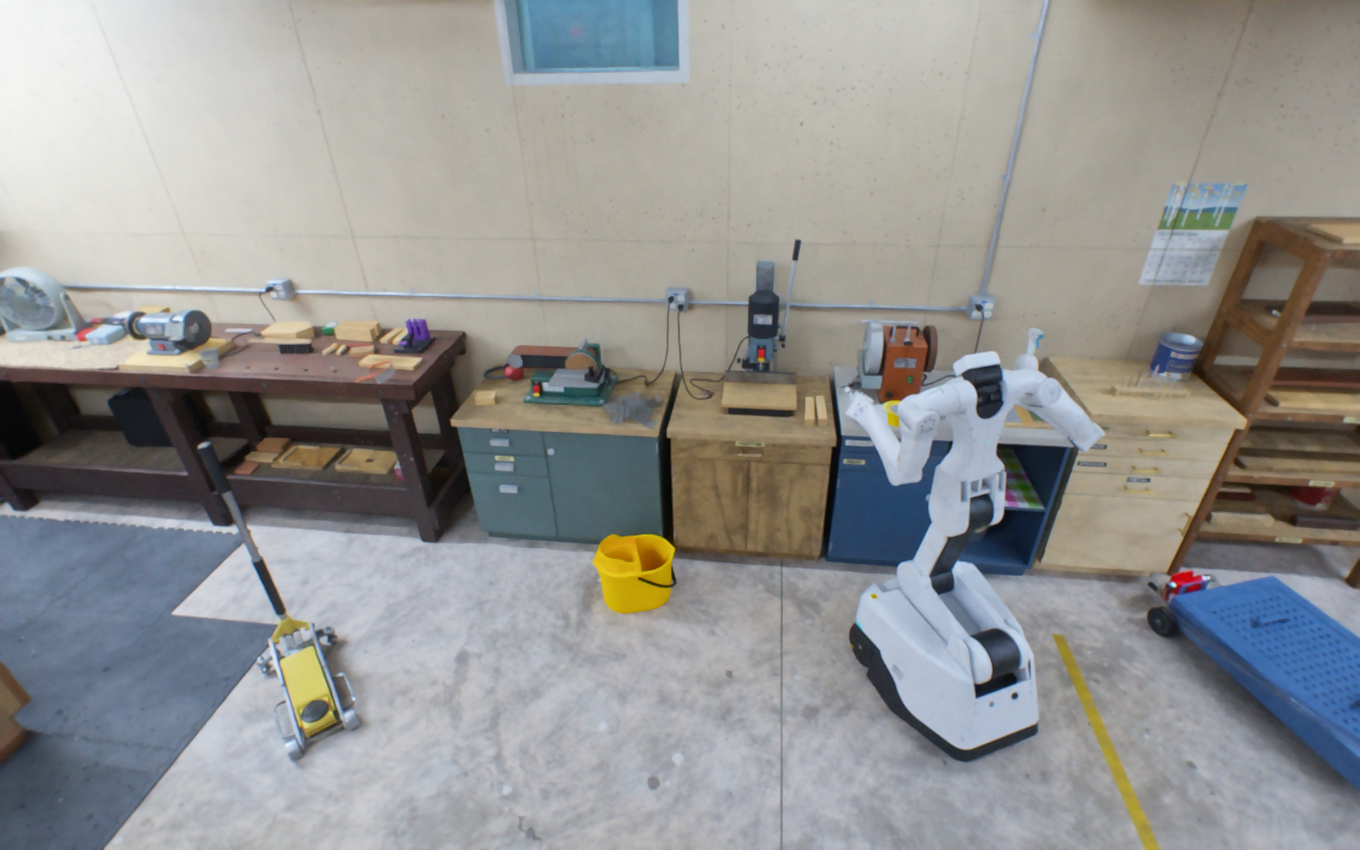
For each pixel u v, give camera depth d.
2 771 2.514
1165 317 3.023
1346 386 2.884
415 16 2.803
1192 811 2.295
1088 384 2.943
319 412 3.959
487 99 2.933
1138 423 2.727
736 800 2.364
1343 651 2.628
